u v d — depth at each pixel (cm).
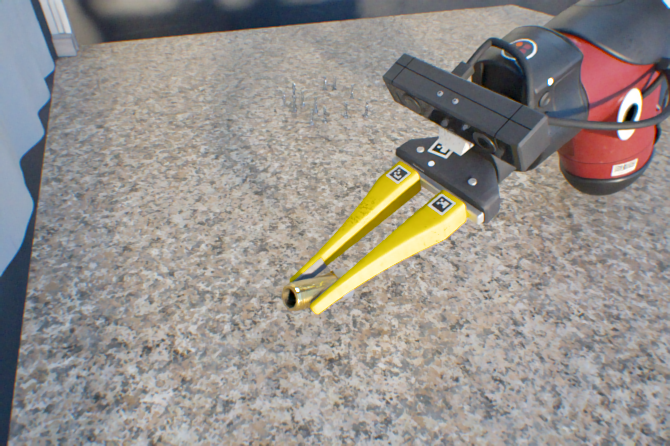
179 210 47.3
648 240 44.5
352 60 90.4
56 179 51.9
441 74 30.0
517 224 46.3
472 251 42.7
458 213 31.0
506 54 30.6
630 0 33.7
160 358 32.4
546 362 32.6
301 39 102.6
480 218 30.9
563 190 51.8
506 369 32.1
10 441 27.3
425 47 99.0
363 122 66.1
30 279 38.6
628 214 48.1
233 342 33.6
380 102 72.6
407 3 242.2
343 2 226.7
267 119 66.4
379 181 34.3
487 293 38.2
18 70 57.2
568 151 42.8
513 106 26.4
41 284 38.2
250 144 59.8
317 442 27.6
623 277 40.1
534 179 53.7
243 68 85.2
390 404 29.8
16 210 42.9
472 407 29.7
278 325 35.0
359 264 30.7
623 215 47.9
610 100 34.0
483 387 30.9
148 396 29.9
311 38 103.5
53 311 35.8
